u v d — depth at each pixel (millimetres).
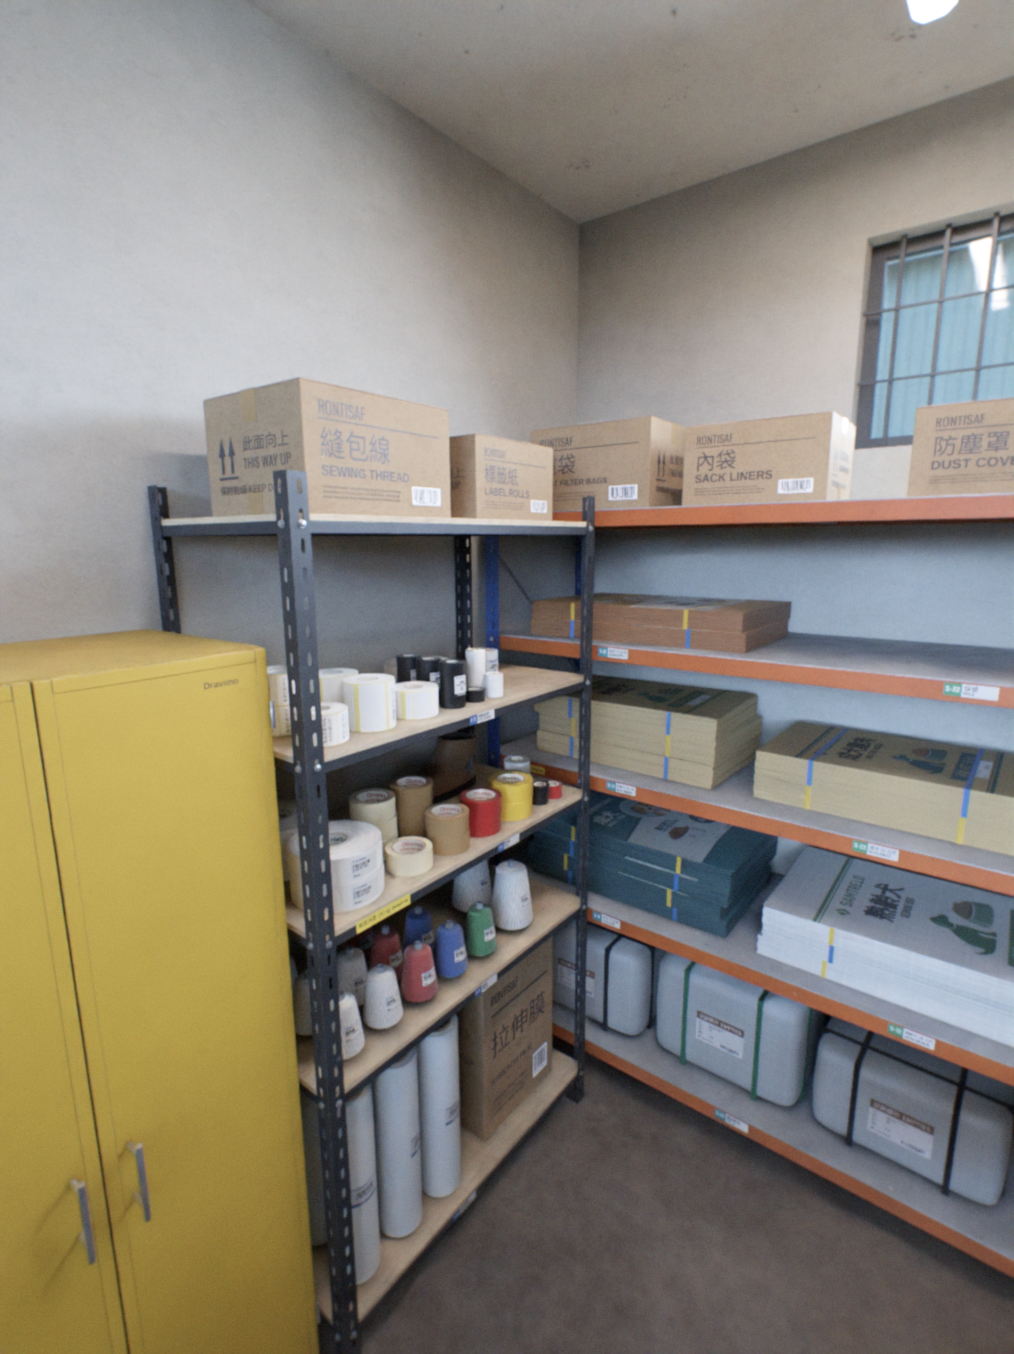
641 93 1805
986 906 1904
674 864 2115
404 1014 1618
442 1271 1727
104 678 987
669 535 2520
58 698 944
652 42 1620
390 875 1549
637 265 2435
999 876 1508
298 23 1552
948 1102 1751
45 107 1229
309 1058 1482
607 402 2590
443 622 2214
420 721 1495
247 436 1315
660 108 1868
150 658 1083
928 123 1868
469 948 1818
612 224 2468
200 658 1098
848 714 2233
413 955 1628
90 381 1336
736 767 2156
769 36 1603
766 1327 1599
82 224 1295
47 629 1327
